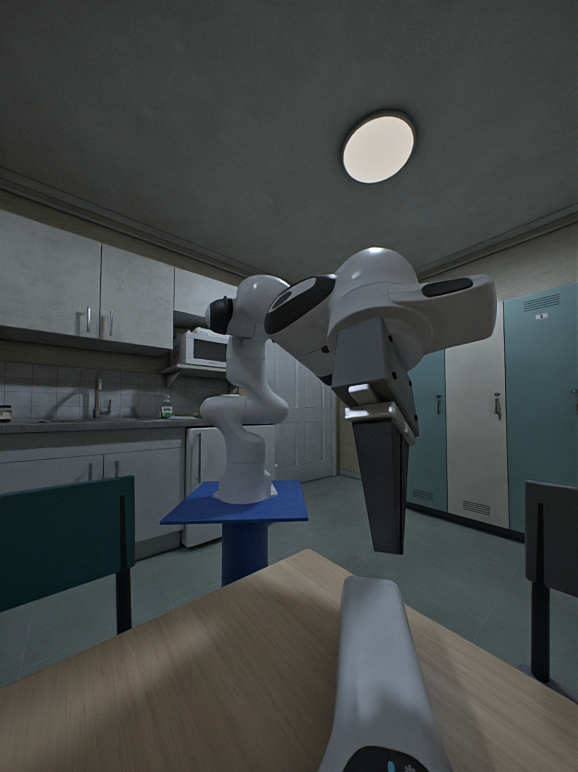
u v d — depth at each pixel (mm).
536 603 401
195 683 171
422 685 128
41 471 1048
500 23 861
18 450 1009
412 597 1046
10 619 937
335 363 167
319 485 2600
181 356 1673
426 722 112
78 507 413
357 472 2847
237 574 712
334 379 157
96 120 1149
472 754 136
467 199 1581
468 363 1653
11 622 924
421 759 99
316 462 2826
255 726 148
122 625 424
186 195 1551
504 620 932
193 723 149
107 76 997
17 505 371
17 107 1099
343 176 1425
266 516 631
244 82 1016
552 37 893
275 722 150
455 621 927
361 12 837
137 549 1306
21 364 1420
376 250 276
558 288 1353
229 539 723
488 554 1357
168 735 144
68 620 932
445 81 1013
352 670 133
